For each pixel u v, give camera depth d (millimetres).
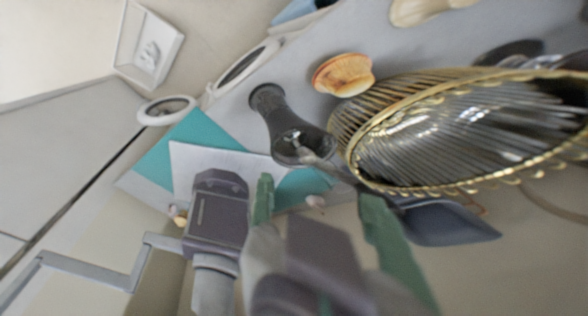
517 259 271
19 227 514
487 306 262
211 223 363
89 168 767
